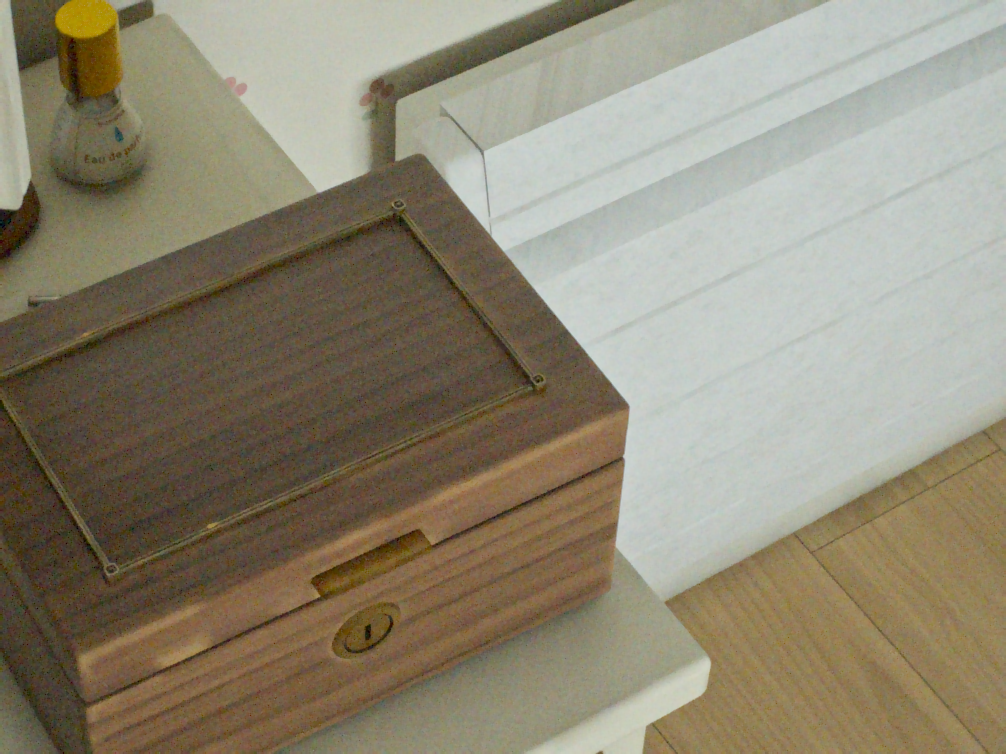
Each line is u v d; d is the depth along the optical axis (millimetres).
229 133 1203
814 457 1739
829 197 1528
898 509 2030
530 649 1025
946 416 1843
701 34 1421
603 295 1464
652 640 1029
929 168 1567
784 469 1723
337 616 944
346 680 977
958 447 2072
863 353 1655
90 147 1160
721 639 1946
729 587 1977
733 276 1520
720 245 1497
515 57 1422
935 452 2062
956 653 1944
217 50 1318
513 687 1013
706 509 1698
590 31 1437
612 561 1023
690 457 1619
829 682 1924
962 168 1585
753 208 1495
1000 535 2016
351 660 970
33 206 1156
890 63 1496
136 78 1225
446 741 996
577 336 1470
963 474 2054
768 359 1591
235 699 945
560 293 1443
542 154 1381
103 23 1124
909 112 1527
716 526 1740
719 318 1534
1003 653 1945
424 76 1423
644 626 1033
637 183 1431
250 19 1316
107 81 1139
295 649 944
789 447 1696
